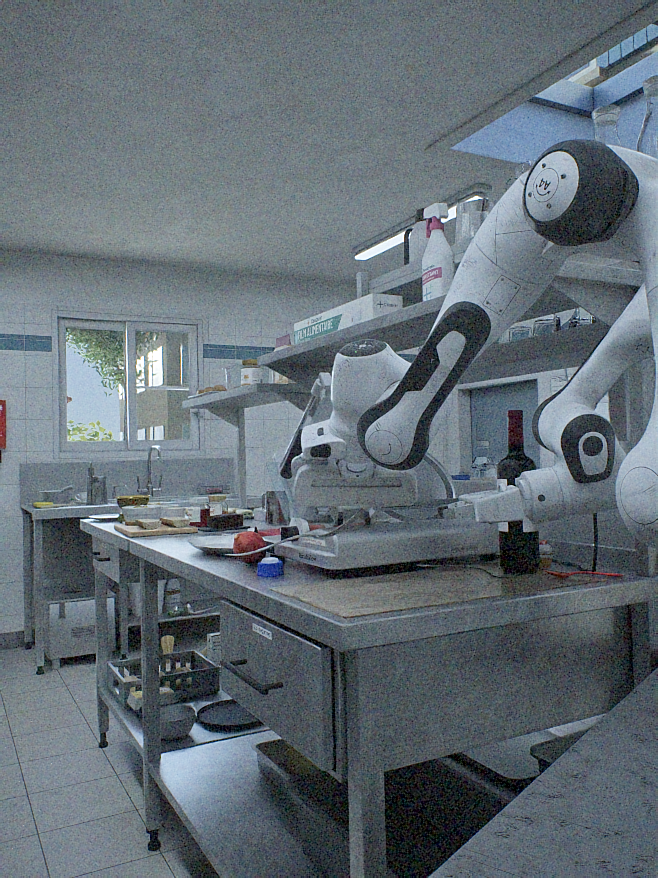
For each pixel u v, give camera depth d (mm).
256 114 2821
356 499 1180
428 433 967
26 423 4572
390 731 1120
